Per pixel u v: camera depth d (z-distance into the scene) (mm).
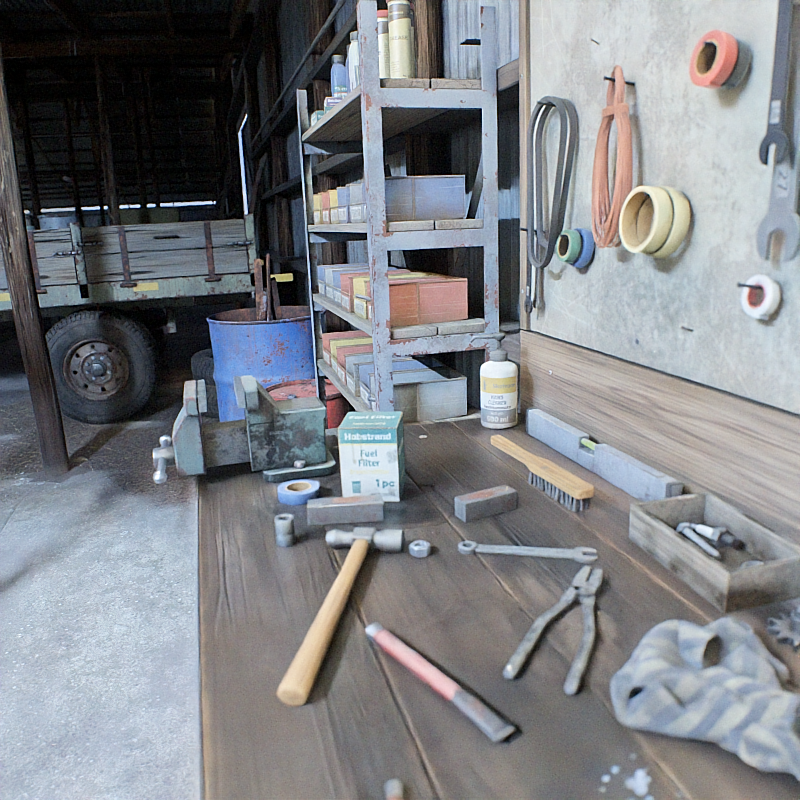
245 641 727
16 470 3957
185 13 7546
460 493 1102
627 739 567
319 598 808
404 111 1778
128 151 21884
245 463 1280
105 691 2007
